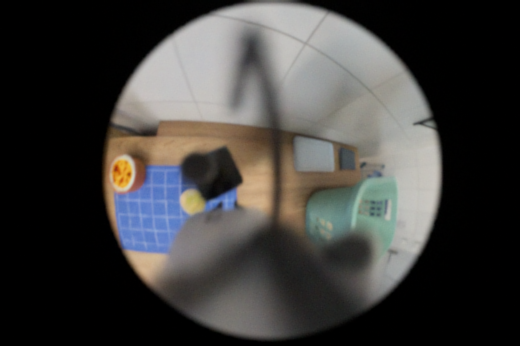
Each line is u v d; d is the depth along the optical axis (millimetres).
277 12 70
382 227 408
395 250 655
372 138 469
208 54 119
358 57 115
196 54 113
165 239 245
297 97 240
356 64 129
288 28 91
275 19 79
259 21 81
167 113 246
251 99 246
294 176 432
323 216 321
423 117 203
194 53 110
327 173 504
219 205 172
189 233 70
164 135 271
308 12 67
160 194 256
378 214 608
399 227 644
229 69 155
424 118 205
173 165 279
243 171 361
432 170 443
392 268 628
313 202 401
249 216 111
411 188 599
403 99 171
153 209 242
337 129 408
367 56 108
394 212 373
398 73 113
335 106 263
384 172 836
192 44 95
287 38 105
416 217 529
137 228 211
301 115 322
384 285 627
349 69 143
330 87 197
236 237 53
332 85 191
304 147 458
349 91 199
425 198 483
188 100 217
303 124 382
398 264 589
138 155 234
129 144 220
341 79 170
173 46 87
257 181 376
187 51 103
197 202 251
